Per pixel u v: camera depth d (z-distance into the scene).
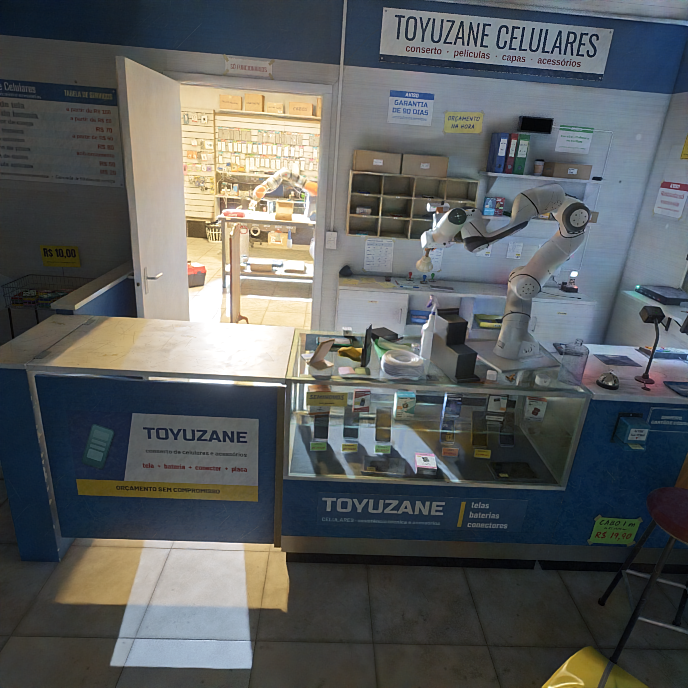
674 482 2.123
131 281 3.014
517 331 2.155
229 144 8.888
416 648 1.911
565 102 3.360
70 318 2.290
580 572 2.332
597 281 3.822
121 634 1.875
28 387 1.861
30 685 1.681
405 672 1.819
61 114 3.278
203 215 9.273
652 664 1.921
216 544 2.328
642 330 3.530
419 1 3.121
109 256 3.627
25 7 3.062
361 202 3.540
